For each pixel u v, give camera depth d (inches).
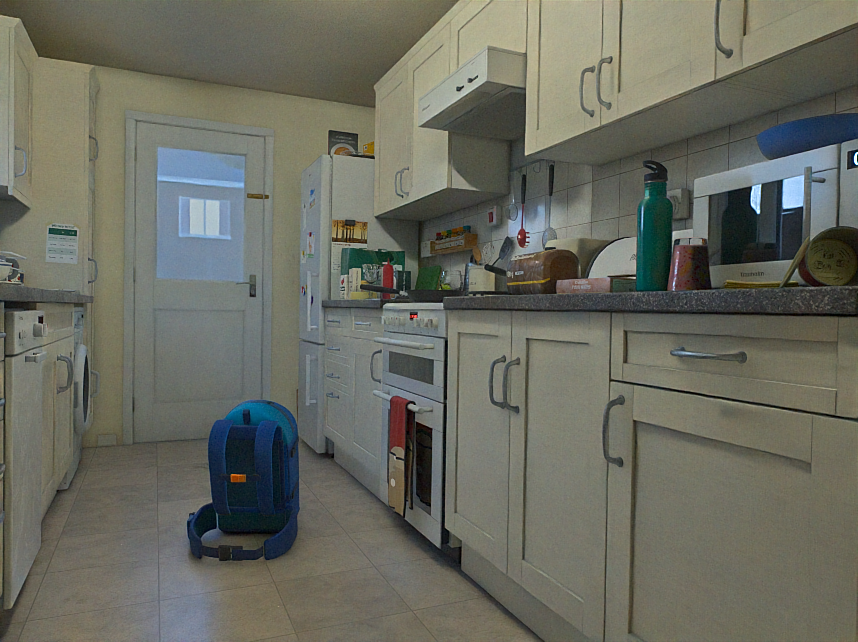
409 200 123.03
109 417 150.83
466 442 76.32
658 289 51.52
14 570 62.34
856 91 56.67
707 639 42.98
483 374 72.54
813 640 35.77
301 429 154.95
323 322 139.60
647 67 64.09
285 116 166.02
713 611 42.54
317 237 141.42
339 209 140.48
